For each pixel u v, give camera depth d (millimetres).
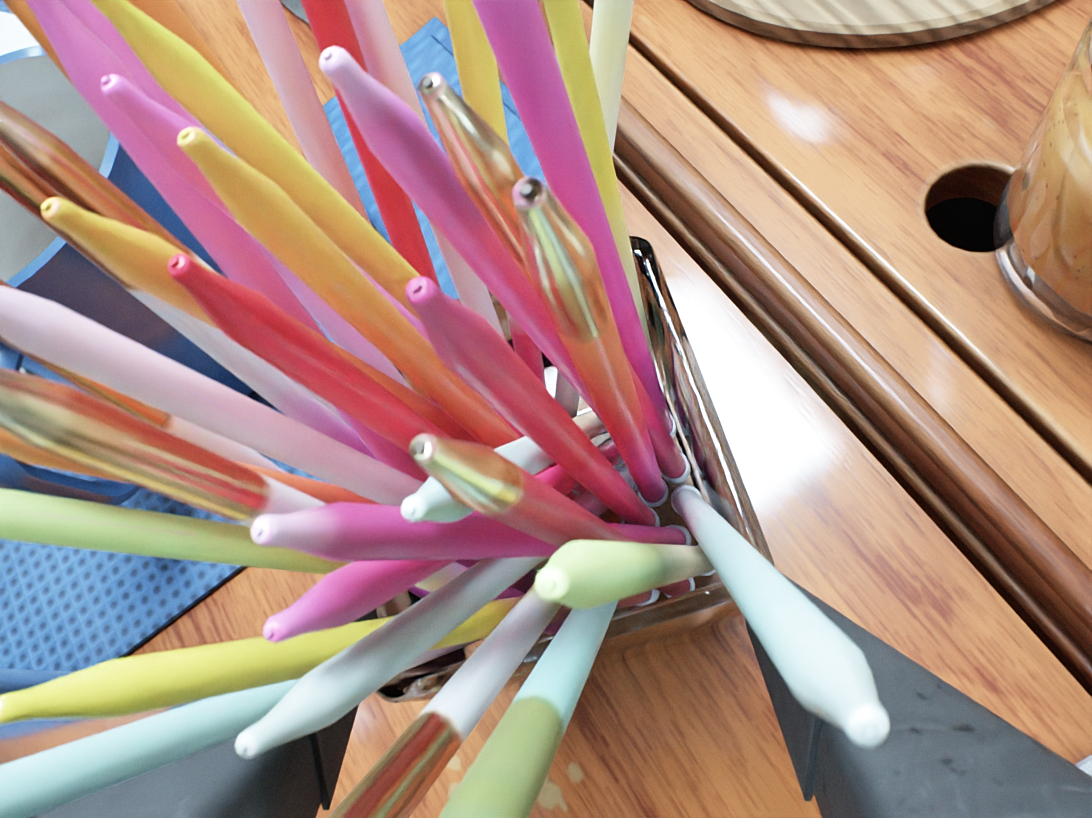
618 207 121
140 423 61
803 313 214
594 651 89
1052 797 88
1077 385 208
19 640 257
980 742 97
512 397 70
